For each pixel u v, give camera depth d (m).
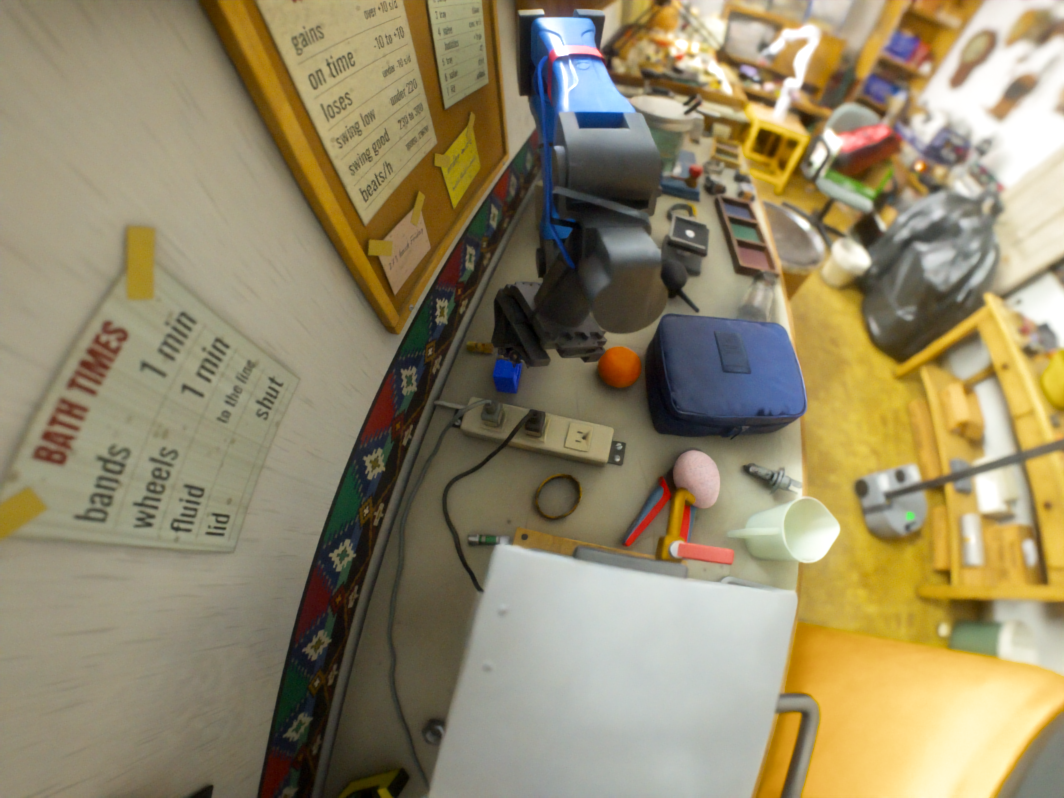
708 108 1.015
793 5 1.421
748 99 2.259
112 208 0.077
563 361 0.540
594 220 0.234
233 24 0.079
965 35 0.915
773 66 1.847
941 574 1.037
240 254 0.156
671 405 0.419
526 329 0.342
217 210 0.130
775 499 0.441
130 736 0.083
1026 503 0.845
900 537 1.146
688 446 0.479
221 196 0.129
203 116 0.098
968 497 1.017
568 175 0.216
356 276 0.264
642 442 0.483
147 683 0.103
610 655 0.137
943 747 0.223
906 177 1.509
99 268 0.080
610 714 0.124
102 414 0.092
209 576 0.161
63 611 0.069
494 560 0.157
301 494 0.257
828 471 1.311
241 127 0.121
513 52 0.398
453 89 0.286
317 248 0.218
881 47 1.301
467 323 0.574
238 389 0.177
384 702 0.332
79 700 0.065
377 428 0.369
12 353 0.053
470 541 0.417
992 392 1.144
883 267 1.549
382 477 0.399
